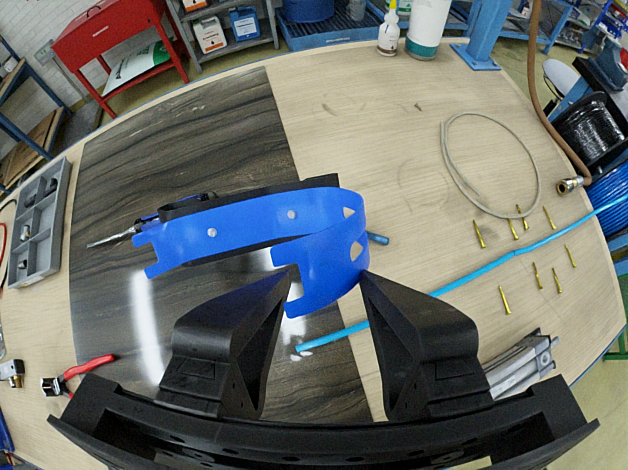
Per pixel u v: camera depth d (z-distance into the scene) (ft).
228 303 0.296
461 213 1.051
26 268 1.095
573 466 2.089
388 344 0.343
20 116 4.585
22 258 1.122
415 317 0.251
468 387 0.183
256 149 1.205
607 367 2.729
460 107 1.246
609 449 1.889
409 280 0.979
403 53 1.414
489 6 0.981
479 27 1.163
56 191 1.168
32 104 4.594
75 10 3.174
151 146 1.277
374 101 1.272
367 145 1.182
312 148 1.192
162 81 5.737
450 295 0.947
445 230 1.032
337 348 0.913
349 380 0.871
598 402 2.509
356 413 0.827
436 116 1.227
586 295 0.863
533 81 1.103
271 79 1.373
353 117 1.241
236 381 0.234
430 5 0.999
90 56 3.580
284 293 0.430
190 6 4.017
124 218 1.143
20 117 4.612
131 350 0.934
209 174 1.180
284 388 0.874
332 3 4.855
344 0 5.650
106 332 0.962
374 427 0.178
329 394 0.859
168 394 0.188
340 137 1.204
